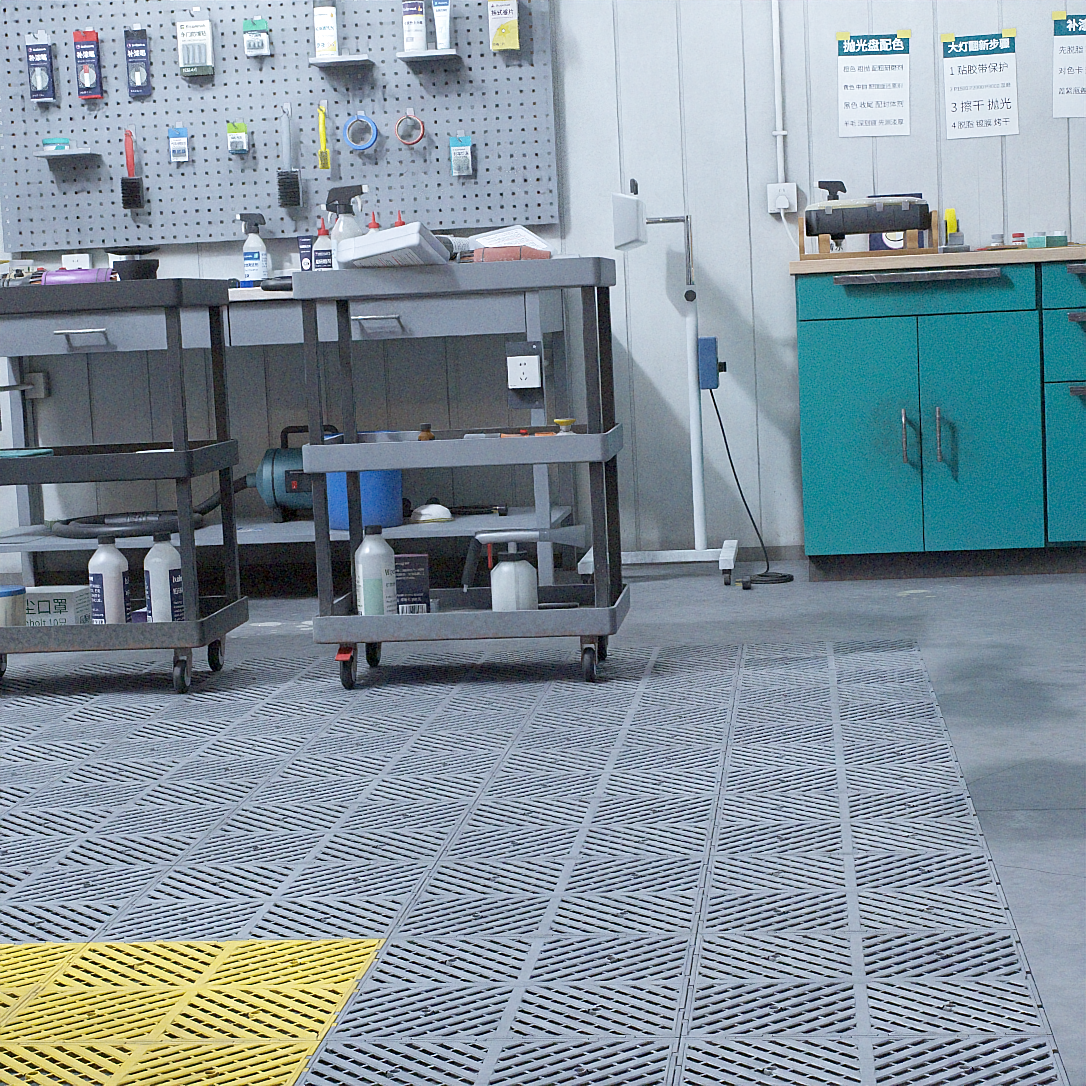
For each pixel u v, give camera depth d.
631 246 6.396
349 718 4.464
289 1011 2.583
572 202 6.763
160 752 4.213
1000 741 3.927
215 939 2.901
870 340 6.112
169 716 4.597
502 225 6.747
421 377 6.875
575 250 6.778
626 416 6.814
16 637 4.858
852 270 6.083
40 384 6.973
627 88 6.707
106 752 4.228
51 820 3.670
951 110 6.601
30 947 2.911
